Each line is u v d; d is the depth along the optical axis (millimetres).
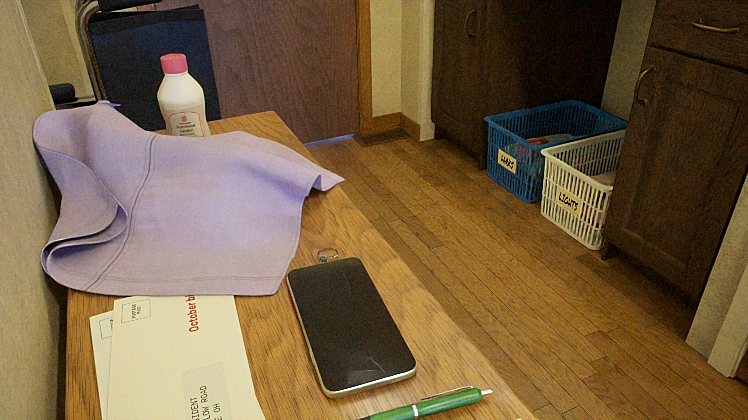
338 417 384
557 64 2245
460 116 2306
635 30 2211
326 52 2420
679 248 1468
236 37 2230
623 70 2309
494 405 390
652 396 1325
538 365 1414
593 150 2024
